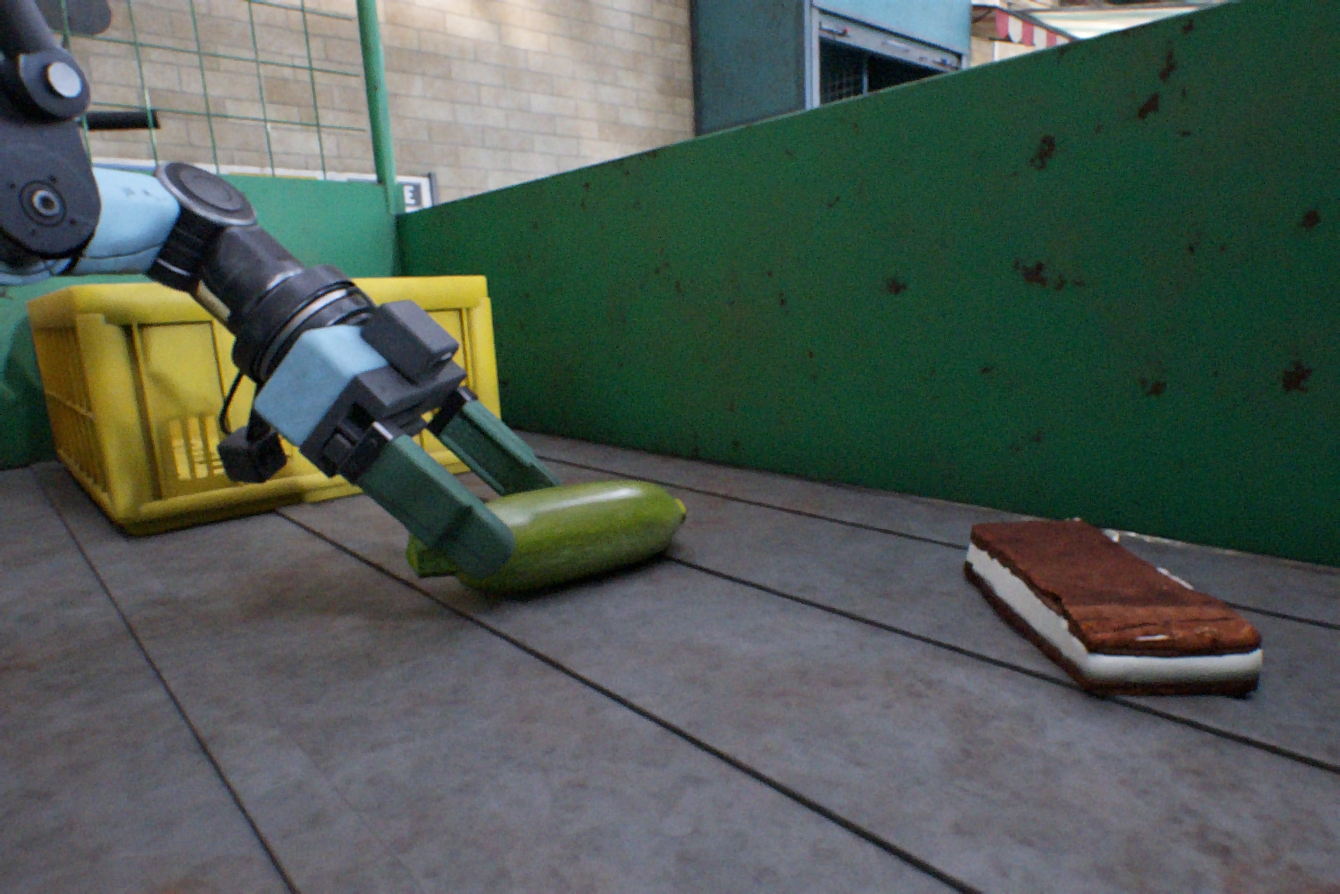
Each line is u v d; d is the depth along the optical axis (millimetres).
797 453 619
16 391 833
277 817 233
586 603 393
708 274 658
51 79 278
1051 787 234
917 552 444
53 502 662
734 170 618
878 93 517
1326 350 370
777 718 279
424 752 268
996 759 249
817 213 567
